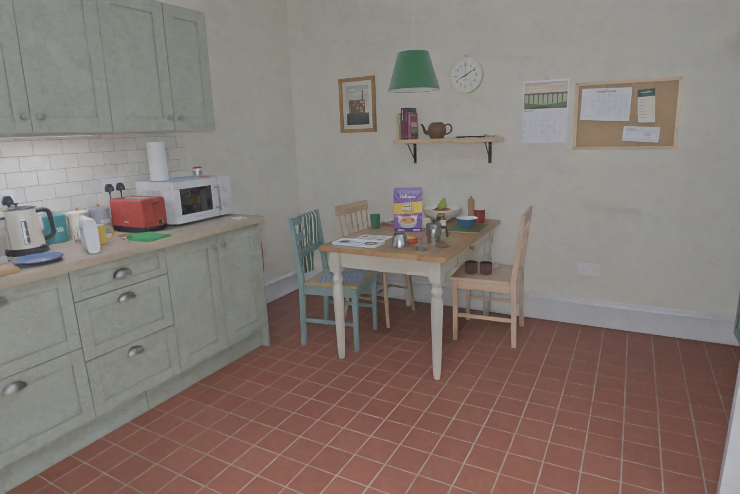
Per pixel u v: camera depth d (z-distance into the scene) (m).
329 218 4.308
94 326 2.158
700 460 1.968
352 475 1.982
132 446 2.212
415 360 2.989
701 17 2.727
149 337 2.415
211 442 2.231
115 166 2.809
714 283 2.985
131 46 2.513
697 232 2.973
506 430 2.245
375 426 2.319
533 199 3.420
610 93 3.032
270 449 2.169
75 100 2.279
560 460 2.018
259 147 3.908
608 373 2.728
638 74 2.946
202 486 1.940
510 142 3.412
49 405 2.000
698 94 2.817
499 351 3.067
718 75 2.749
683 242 3.022
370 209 4.085
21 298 1.875
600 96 3.063
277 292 4.224
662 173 2.998
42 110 2.143
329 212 4.294
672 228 3.036
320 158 4.218
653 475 1.897
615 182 3.141
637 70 2.944
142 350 2.357
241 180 3.757
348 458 2.090
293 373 2.877
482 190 3.585
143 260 2.361
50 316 1.981
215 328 2.824
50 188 2.491
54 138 2.488
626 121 3.024
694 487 1.817
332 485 1.927
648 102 2.941
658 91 2.904
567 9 3.056
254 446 2.193
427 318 3.668
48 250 2.241
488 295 3.590
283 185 4.218
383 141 3.890
